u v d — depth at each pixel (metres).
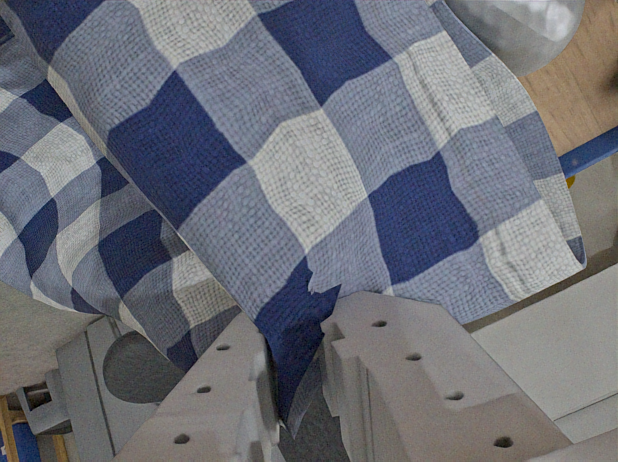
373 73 0.109
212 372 0.091
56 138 0.167
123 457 0.075
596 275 1.728
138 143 0.095
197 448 0.076
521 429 0.071
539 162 0.134
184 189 0.095
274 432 0.100
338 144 0.104
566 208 0.126
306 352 0.097
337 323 0.098
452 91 0.112
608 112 0.293
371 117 0.108
